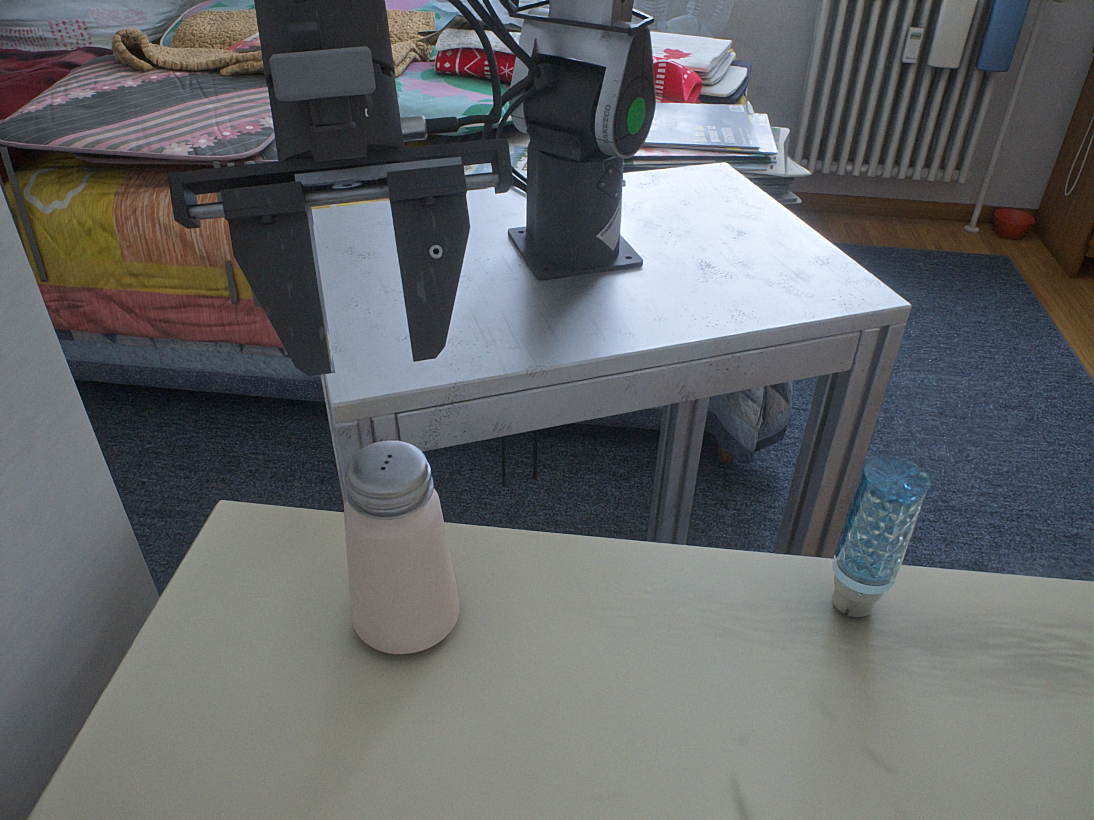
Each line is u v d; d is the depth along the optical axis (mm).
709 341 598
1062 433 1793
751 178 1394
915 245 2516
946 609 463
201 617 453
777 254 704
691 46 1970
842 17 2269
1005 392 1911
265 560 486
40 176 1517
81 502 486
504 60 1663
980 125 2391
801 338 624
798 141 2489
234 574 477
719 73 1898
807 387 1916
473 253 698
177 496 1606
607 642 444
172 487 1626
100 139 1441
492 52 405
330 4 353
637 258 686
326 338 380
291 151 362
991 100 2435
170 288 1550
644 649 440
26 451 436
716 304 636
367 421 555
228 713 406
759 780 383
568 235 655
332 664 430
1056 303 2252
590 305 633
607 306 632
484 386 560
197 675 423
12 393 422
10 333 417
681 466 1064
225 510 518
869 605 450
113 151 1425
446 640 443
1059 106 2419
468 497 1615
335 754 390
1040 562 1494
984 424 1815
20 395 428
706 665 433
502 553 493
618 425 1673
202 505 1588
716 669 431
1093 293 2301
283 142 365
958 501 1620
